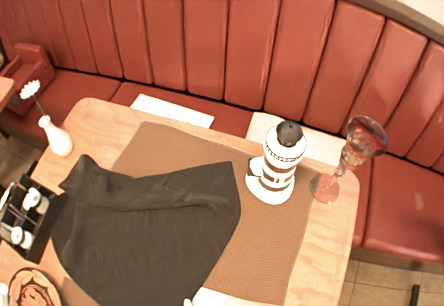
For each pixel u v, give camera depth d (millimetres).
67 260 465
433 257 744
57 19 947
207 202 526
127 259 484
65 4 871
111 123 649
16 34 1086
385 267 1150
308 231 520
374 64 726
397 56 664
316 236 515
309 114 977
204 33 851
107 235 504
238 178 576
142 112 665
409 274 1115
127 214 531
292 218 531
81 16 916
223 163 591
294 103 961
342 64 770
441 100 694
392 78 728
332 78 824
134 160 594
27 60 1086
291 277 475
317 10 665
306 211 538
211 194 554
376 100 816
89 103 684
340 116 929
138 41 952
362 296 1085
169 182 564
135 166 587
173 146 612
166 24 861
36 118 1040
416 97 734
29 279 423
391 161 943
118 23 904
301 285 466
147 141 618
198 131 636
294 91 920
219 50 890
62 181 554
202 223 526
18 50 1035
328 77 827
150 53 989
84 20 938
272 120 993
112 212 531
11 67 1047
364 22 633
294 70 855
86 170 549
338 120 946
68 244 470
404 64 672
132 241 502
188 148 610
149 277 470
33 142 1287
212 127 1007
